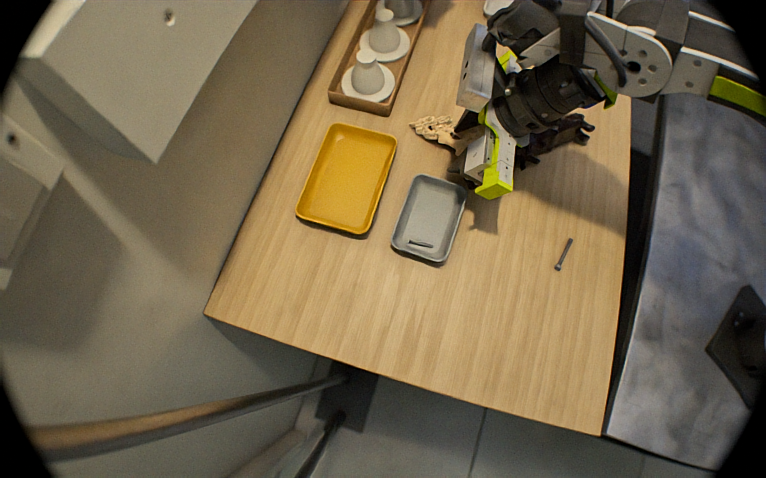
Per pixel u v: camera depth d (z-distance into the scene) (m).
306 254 0.450
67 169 0.210
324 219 0.460
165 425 0.216
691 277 0.490
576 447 1.105
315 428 1.145
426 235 0.451
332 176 0.480
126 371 0.315
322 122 0.513
